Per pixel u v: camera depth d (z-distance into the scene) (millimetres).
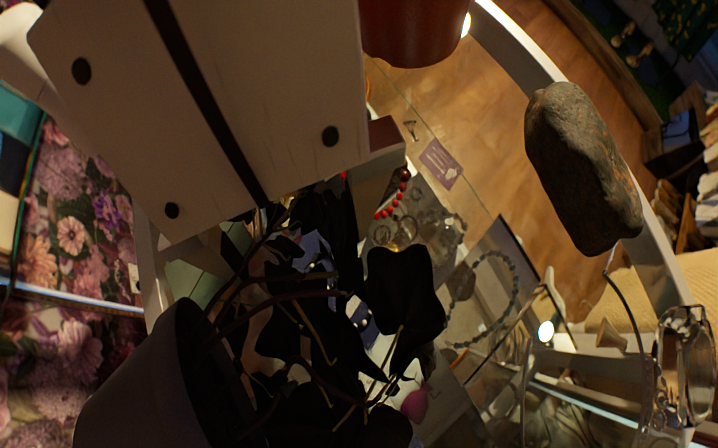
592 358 253
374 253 152
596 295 839
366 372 105
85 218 709
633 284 317
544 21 1315
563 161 128
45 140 556
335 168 91
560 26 1288
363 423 140
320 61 64
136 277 916
